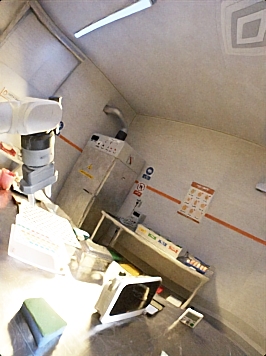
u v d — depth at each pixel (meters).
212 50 1.441
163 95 2.941
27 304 0.247
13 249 0.420
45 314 0.251
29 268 0.417
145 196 3.303
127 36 1.851
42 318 0.237
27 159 0.374
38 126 0.316
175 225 2.822
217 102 2.301
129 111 4.037
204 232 2.539
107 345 0.273
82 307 0.386
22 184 0.401
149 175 3.420
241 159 2.604
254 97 1.685
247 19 0.973
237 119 2.347
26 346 0.200
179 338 0.384
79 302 0.404
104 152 3.051
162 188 3.187
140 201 3.226
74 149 3.351
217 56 1.485
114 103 3.638
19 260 0.417
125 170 3.132
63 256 0.522
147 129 3.872
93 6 1.472
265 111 1.744
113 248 3.087
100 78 3.139
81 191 2.991
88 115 3.297
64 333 0.254
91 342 0.263
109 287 0.397
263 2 0.870
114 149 2.912
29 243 0.456
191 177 2.979
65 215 1.065
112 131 3.892
